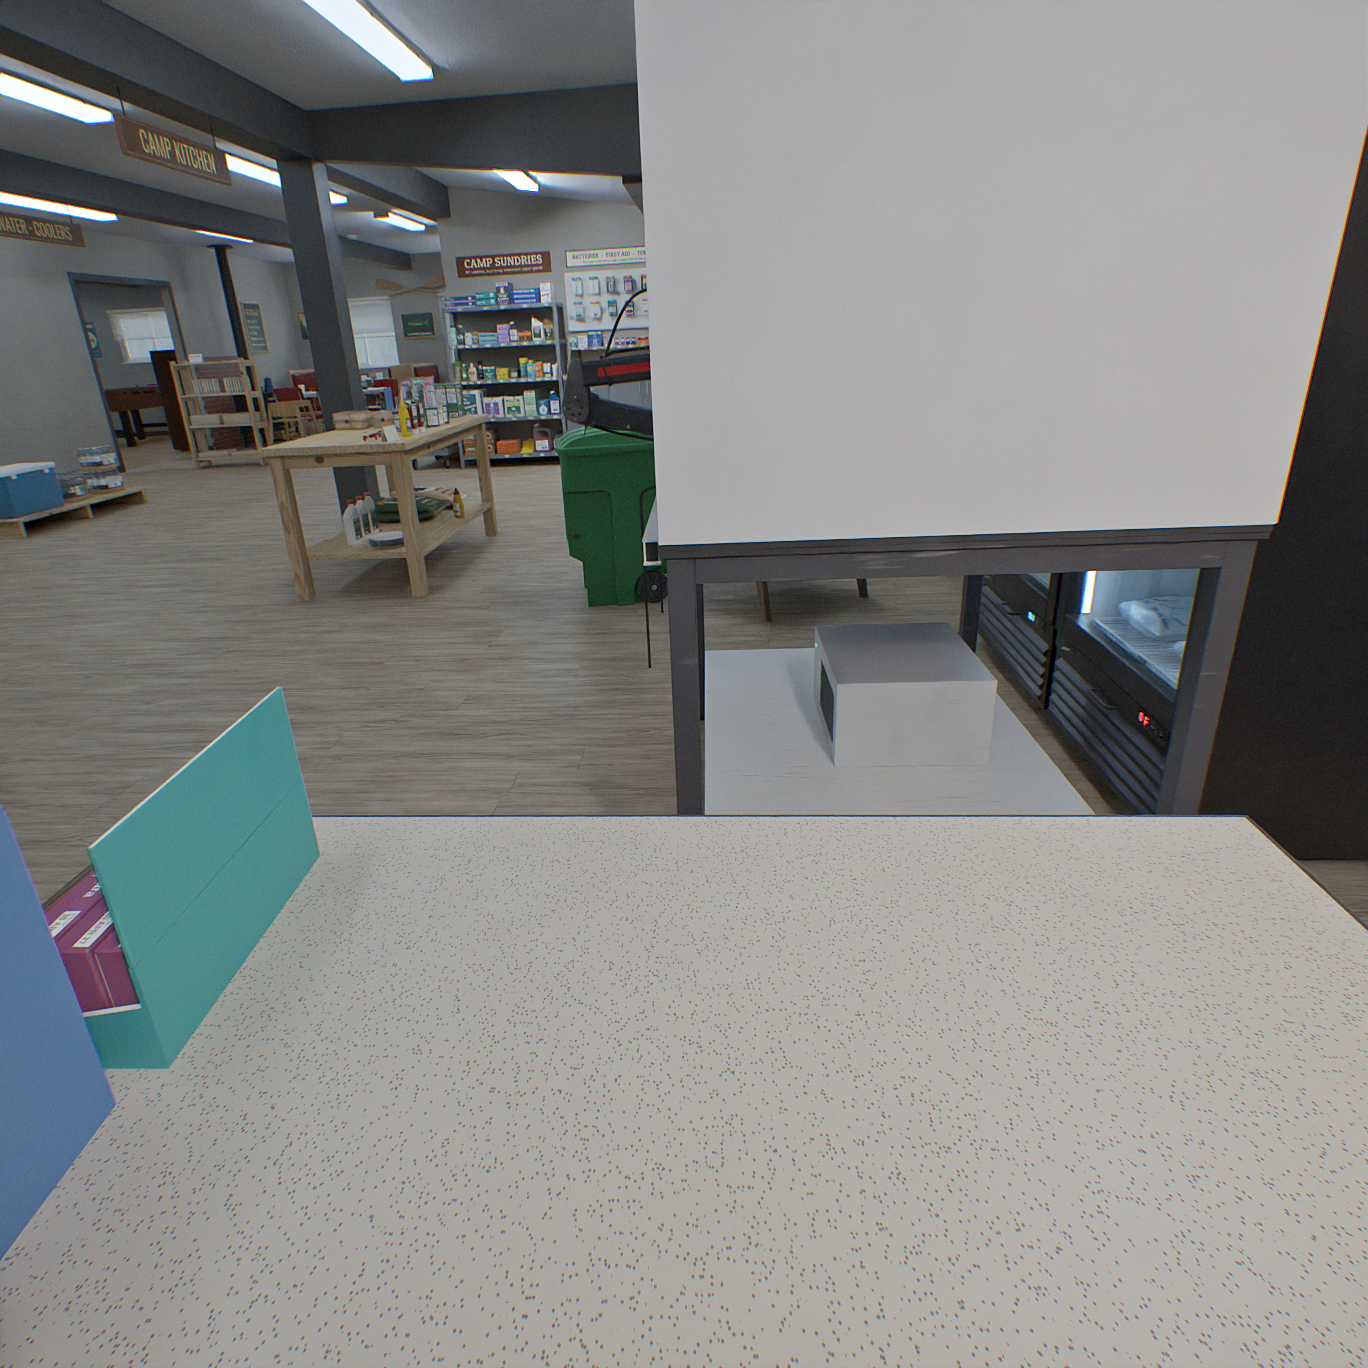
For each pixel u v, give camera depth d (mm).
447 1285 285
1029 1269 281
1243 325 1177
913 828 528
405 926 463
